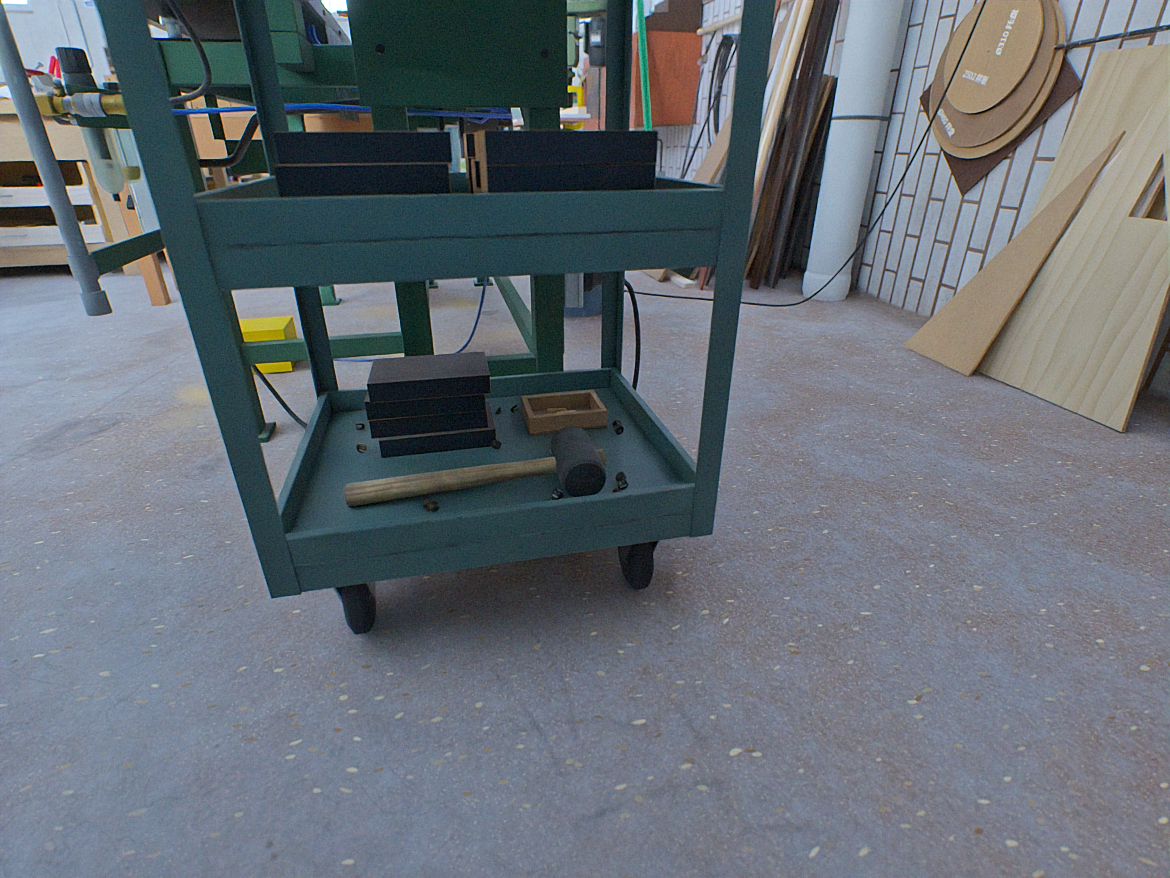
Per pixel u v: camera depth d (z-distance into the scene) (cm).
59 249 264.8
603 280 98.0
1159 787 56.2
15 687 66.9
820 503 101.1
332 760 59.2
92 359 168.5
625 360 166.6
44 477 109.1
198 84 95.4
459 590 81.7
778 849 51.6
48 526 95.1
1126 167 128.9
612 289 99.0
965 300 160.7
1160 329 136.4
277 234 47.7
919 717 63.5
